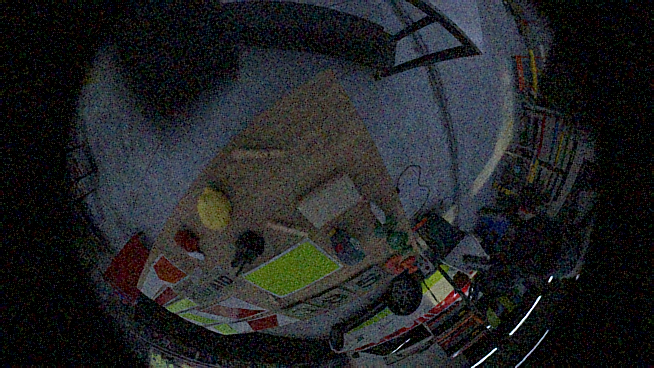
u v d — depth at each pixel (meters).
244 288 0.331
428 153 1.389
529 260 0.056
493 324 1.640
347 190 0.258
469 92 1.251
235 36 0.502
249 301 0.365
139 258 0.652
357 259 0.263
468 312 0.670
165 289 0.266
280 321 0.471
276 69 0.819
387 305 2.085
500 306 1.928
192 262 0.257
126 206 0.691
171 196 0.888
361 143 0.254
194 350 0.817
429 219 1.618
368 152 0.264
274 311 0.421
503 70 1.280
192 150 0.842
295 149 0.231
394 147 1.257
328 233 0.299
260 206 0.251
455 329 0.638
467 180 1.833
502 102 1.530
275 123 0.209
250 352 1.695
